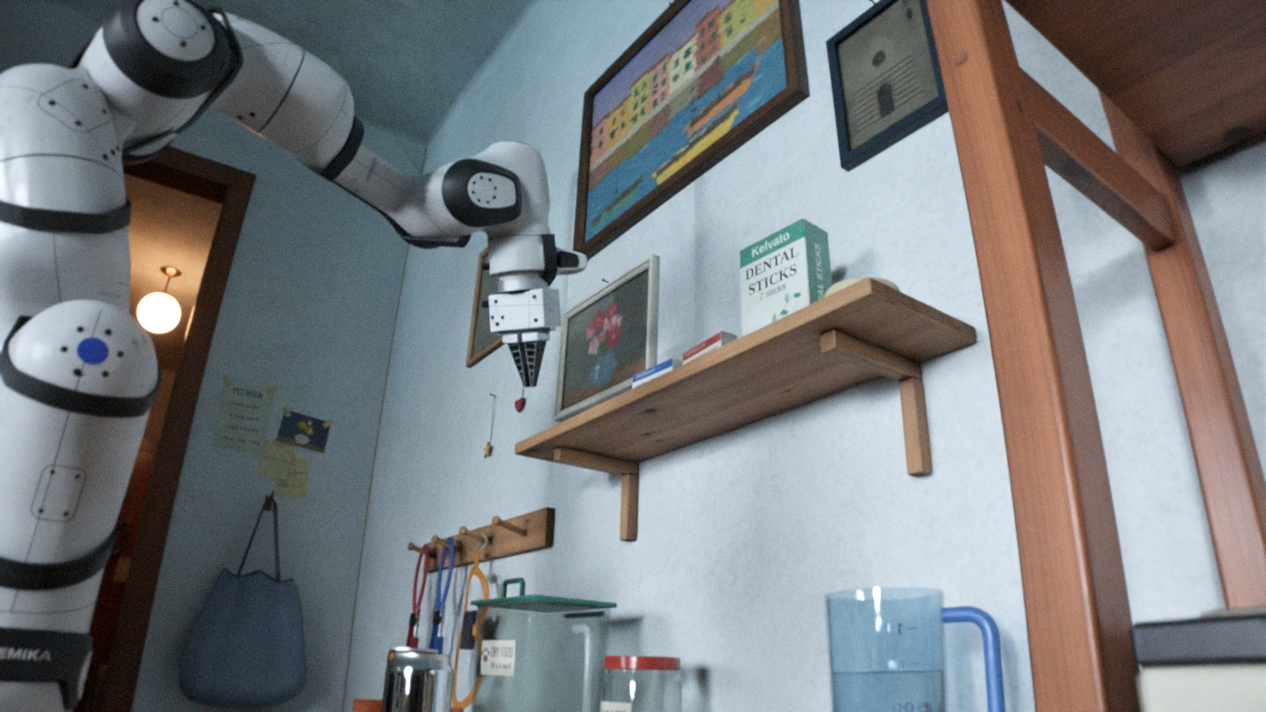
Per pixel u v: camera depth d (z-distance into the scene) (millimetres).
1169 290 566
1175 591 558
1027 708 629
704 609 1004
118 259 634
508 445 1623
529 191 1031
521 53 2240
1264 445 533
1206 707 229
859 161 964
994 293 384
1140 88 533
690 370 867
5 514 514
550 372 1544
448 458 1893
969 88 427
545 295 1035
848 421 886
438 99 2674
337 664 2170
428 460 2011
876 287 683
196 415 2149
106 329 531
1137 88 533
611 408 985
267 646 1995
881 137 928
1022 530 341
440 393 2058
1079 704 298
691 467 1102
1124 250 660
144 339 559
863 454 855
